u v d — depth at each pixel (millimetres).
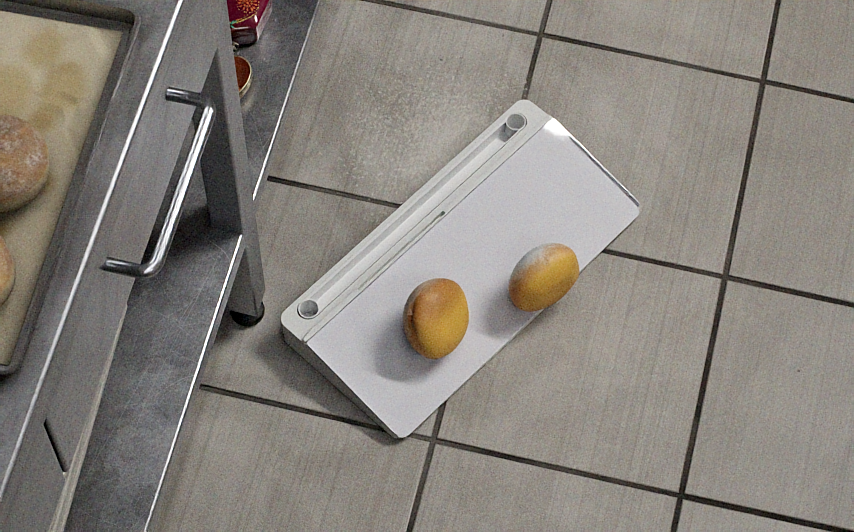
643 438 2437
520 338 2498
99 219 1541
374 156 2618
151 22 1625
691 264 2546
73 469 2120
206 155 2153
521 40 2703
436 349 2409
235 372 2475
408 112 2649
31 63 1602
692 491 2404
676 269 2543
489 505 2396
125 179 1582
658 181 2602
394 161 2615
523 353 2488
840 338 2499
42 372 1481
